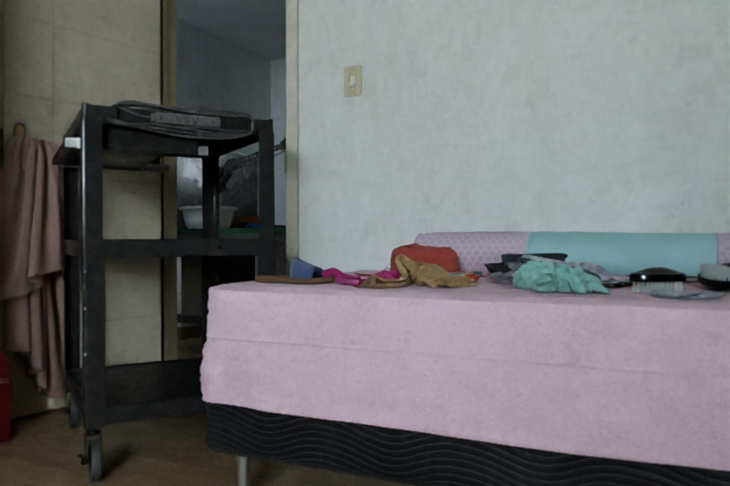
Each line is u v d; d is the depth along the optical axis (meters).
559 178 2.263
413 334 1.435
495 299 1.373
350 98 2.606
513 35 2.327
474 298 1.393
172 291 3.143
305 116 2.695
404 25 2.505
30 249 2.393
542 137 2.287
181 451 2.110
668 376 1.218
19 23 2.483
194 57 6.232
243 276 5.057
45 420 2.473
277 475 1.894
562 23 2.255
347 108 2.612
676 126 2.106
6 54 2.444
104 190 2.778
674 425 1.215
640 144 2.152
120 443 2.193
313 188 2.682
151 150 1.981
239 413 1.647
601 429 1.271
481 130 2.380
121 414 1.899
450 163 2.431
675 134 2.107
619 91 2.178
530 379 1.328
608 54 2.192
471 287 1.611
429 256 2.018
